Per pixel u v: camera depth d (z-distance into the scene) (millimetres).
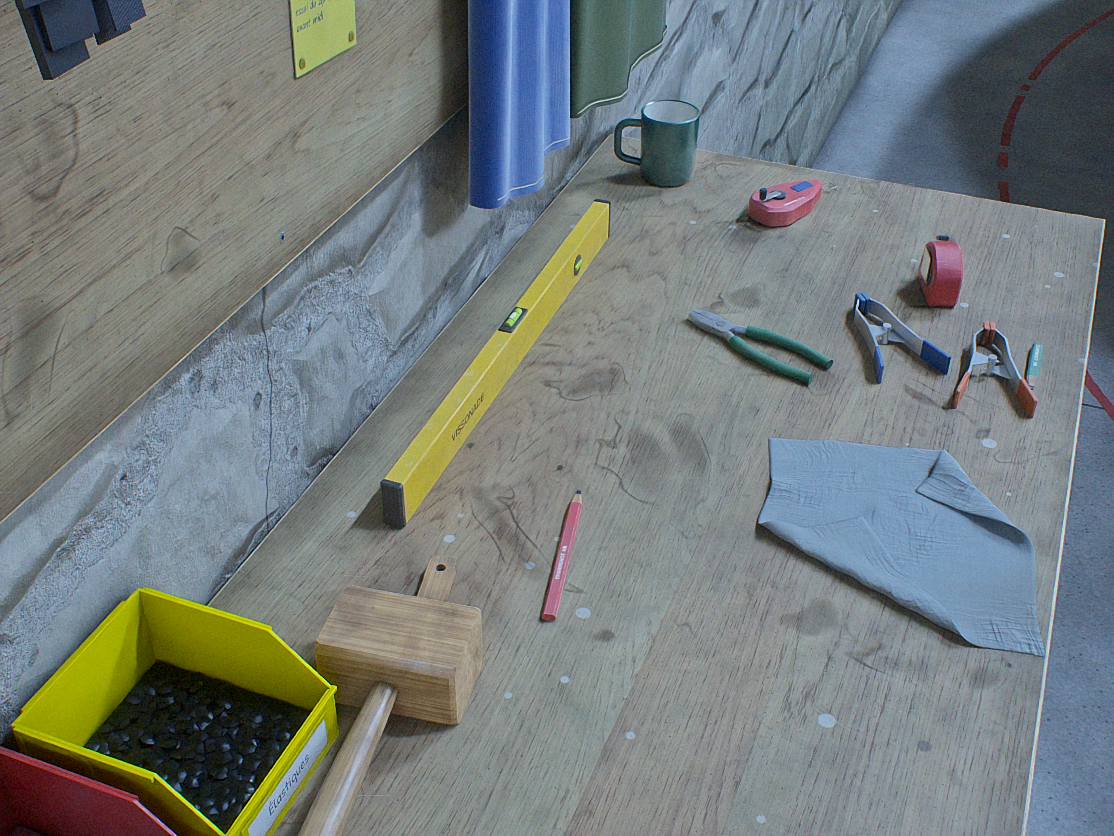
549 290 1530
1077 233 1738
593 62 1594
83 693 1010
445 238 1496
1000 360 1499
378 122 1238
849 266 1665
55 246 859
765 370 1479
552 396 1436
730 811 1006
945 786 1027
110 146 887
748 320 1562
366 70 1193
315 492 1304
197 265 1014
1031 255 1691
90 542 1001
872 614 1175
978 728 1073
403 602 1090
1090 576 2493
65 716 995
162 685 1064
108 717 1043
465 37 1375
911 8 4945
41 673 981
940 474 1321
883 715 1083
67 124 843
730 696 1098
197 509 1133
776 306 1588
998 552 1240
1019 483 1324
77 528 982
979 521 1275
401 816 1001
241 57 1006
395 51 1237
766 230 1738
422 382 1456
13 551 920
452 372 1472
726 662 1128
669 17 2138
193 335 1030
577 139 1847
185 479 1105
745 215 1771
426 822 996
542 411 1414
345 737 1061
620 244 1706
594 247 1667
